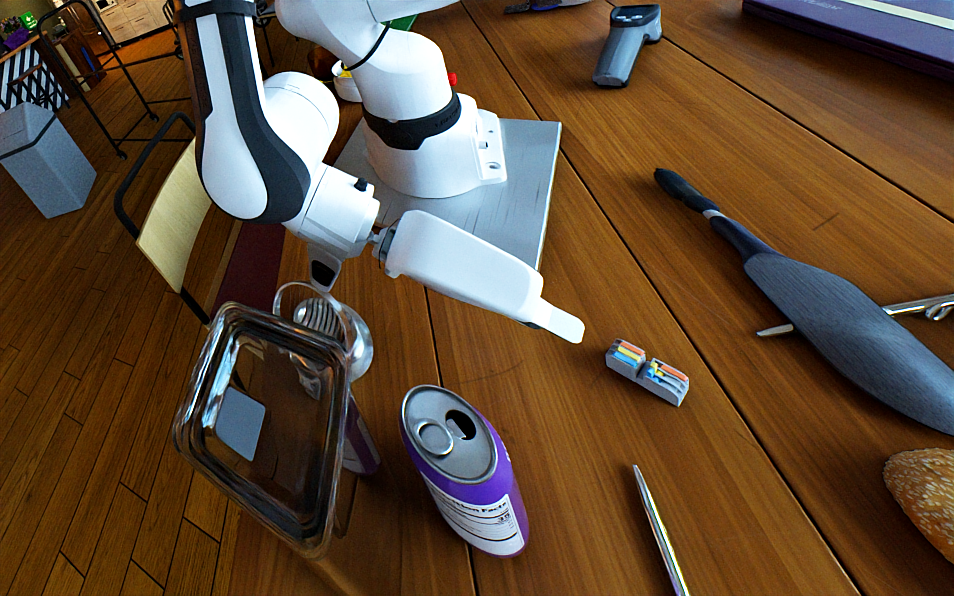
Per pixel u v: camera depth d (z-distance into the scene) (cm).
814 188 34.3
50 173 228.2
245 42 25.9
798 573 21.4
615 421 28.9
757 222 34.2
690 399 28.1
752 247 32.2
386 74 45.8
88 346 144.7
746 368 28.0
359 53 46.3
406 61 44.7
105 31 647.9
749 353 28.5
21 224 263.6
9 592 92.8
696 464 25.8
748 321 29.8
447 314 40.0
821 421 24.8
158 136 91.0
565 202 43.5
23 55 482.9
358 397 37.8
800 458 24.2
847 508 22.2
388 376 38.0
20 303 188.3
